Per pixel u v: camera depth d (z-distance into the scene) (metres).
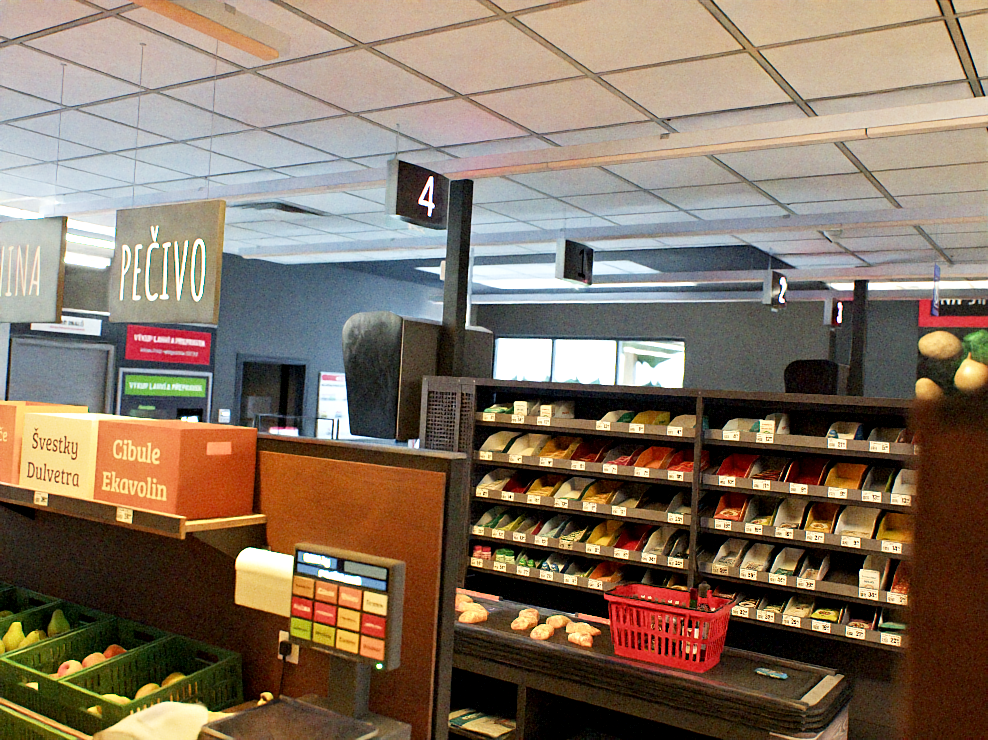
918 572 0.595
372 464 2.560
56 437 2.913
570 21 2.936
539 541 4.477
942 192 4.910
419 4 2.872
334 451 2.654
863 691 3.873
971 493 0.581
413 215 4.237
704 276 7.850
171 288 3.181
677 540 4.200
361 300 10.535
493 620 4.095
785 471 3.970
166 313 3.189
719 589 4.130
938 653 0.587
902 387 9.765
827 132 3.506
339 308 10.237
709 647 3.507
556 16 2.903
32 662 2.844
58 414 3.122
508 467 4.911
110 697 2.594
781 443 3.846
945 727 0.582
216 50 3.383
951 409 0.590
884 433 3.860
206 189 5.509
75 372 7.675
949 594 0.585
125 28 3.220
